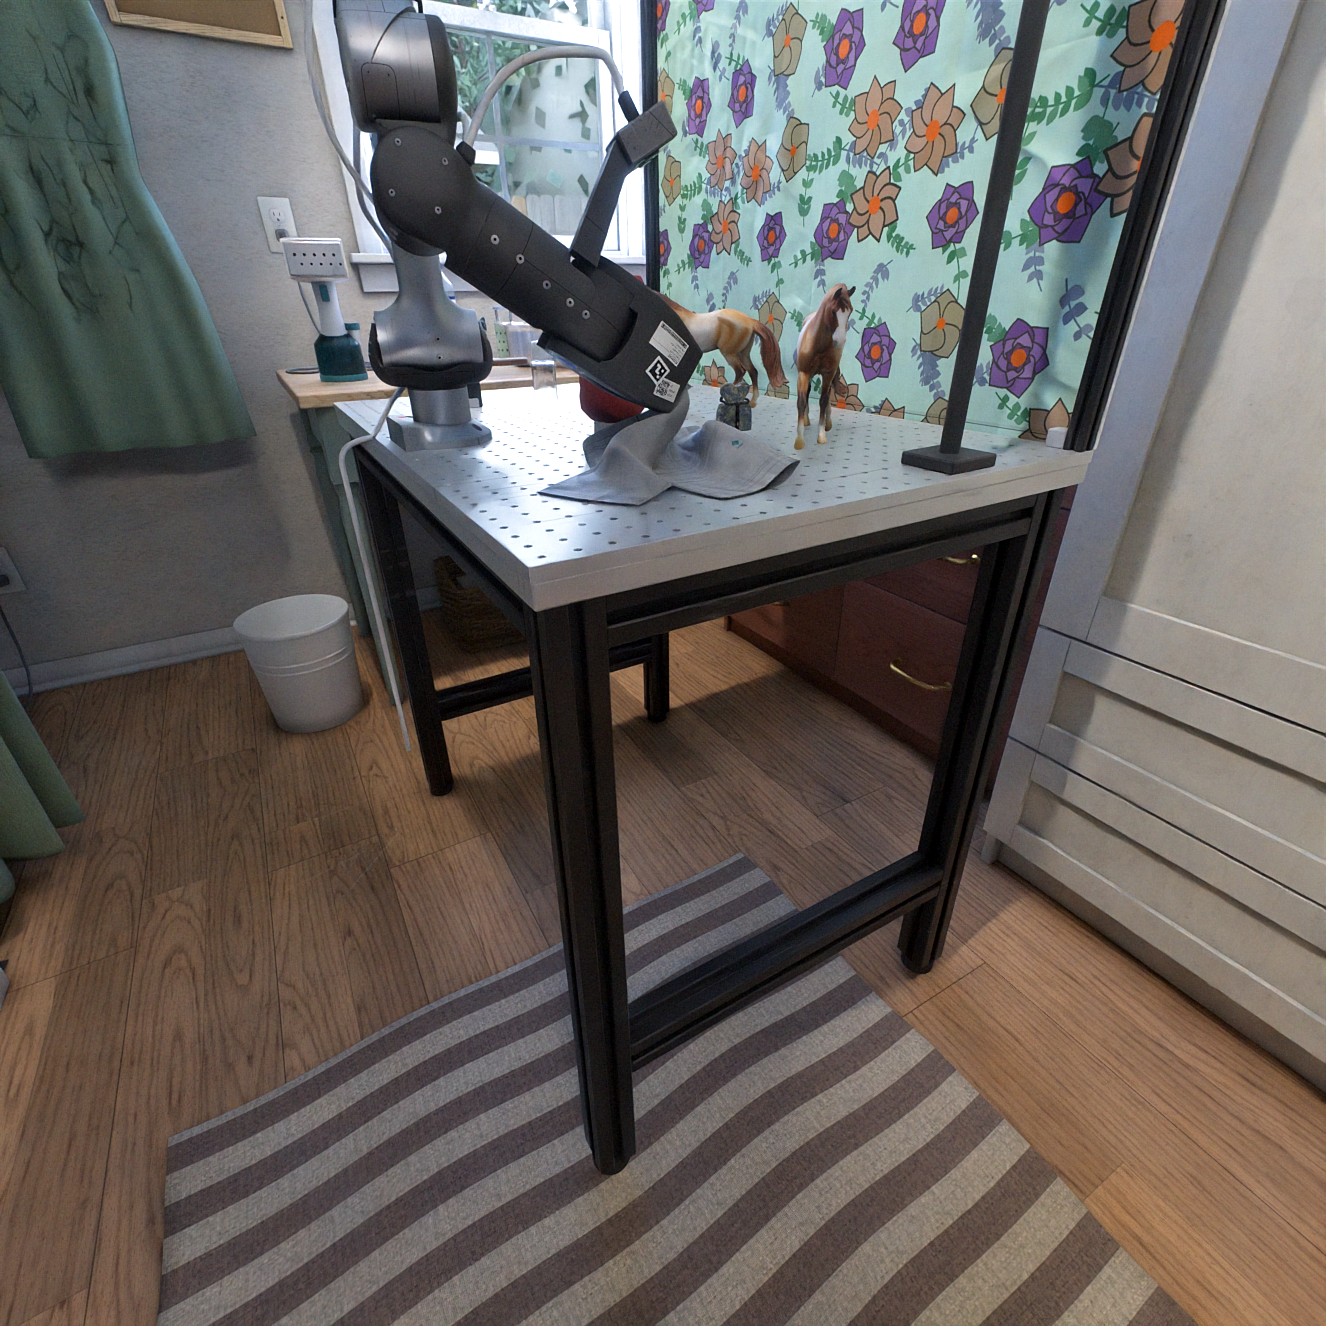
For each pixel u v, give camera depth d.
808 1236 0.766
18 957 1.118
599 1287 0.732
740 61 0.972
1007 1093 0.900
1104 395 0.666
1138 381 0.835
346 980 1.062
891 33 0.771
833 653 1.671
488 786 1.468
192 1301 0.731
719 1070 0.925
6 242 1.415
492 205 0.509
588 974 0.645
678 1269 0.743
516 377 1.575
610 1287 0.732
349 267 1.837
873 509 0.568
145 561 1.877
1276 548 0.768
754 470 0.596
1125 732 0.960
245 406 1.713
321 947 1.116
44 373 1.511
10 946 1.137
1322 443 0.716
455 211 0.497
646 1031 0.744
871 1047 0.946
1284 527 0.758
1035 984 1.036
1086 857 1.061
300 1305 0.725
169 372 1.608
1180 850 0.930
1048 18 0.639
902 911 0.926
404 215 0.488
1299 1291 0.731
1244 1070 0.925
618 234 2.215
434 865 1.269
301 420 1.823
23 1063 0.965
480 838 1.329
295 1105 0.896
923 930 1.007
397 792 1.457
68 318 1.480
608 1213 0.788
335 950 1.111
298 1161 0.840
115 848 1.329
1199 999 1.006
